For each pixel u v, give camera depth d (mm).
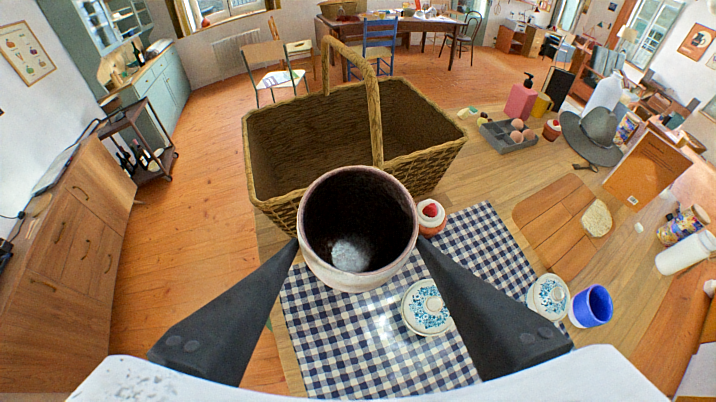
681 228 323
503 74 3145
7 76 515
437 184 532
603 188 540
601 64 2420
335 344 353
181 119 2520
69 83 1028
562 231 440
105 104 1131
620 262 382
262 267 101
